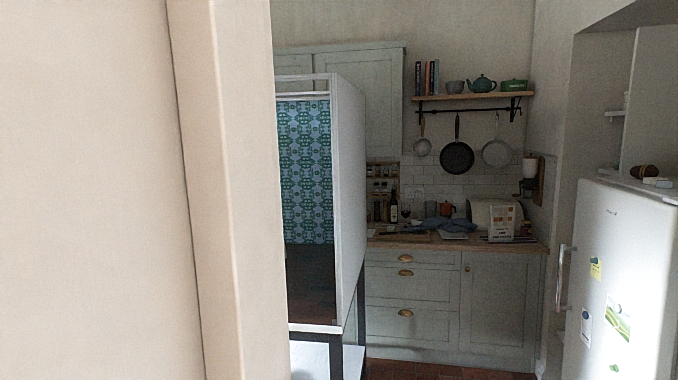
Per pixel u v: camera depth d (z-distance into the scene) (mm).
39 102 57
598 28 1829
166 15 86
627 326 1162
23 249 55
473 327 2435
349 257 1564
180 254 92
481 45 2630
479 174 2788
